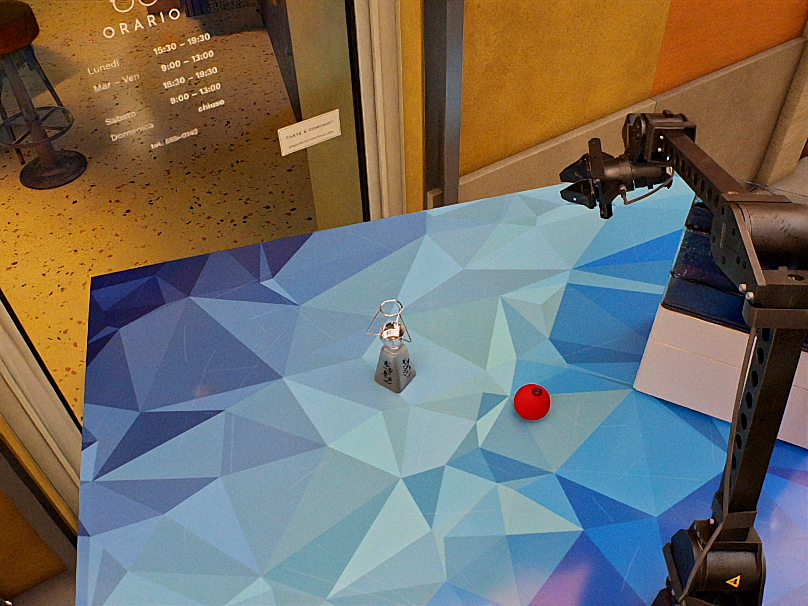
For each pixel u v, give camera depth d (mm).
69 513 1846
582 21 1763
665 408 1168
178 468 1112
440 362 1255
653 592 947
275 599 957
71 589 1836
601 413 1165
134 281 1433
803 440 1083
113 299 1397
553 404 1182
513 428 1149
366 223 1547
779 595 936
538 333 1298
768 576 956
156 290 1412
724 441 1117
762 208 701
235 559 1000
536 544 1004
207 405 1201
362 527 1032
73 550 1712
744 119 2480
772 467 1080
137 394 1222
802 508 1027
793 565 965
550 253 1458
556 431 1142
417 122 1676
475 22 1572
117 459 1126
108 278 1442
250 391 1220
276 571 986
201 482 1093
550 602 943
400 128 1760
